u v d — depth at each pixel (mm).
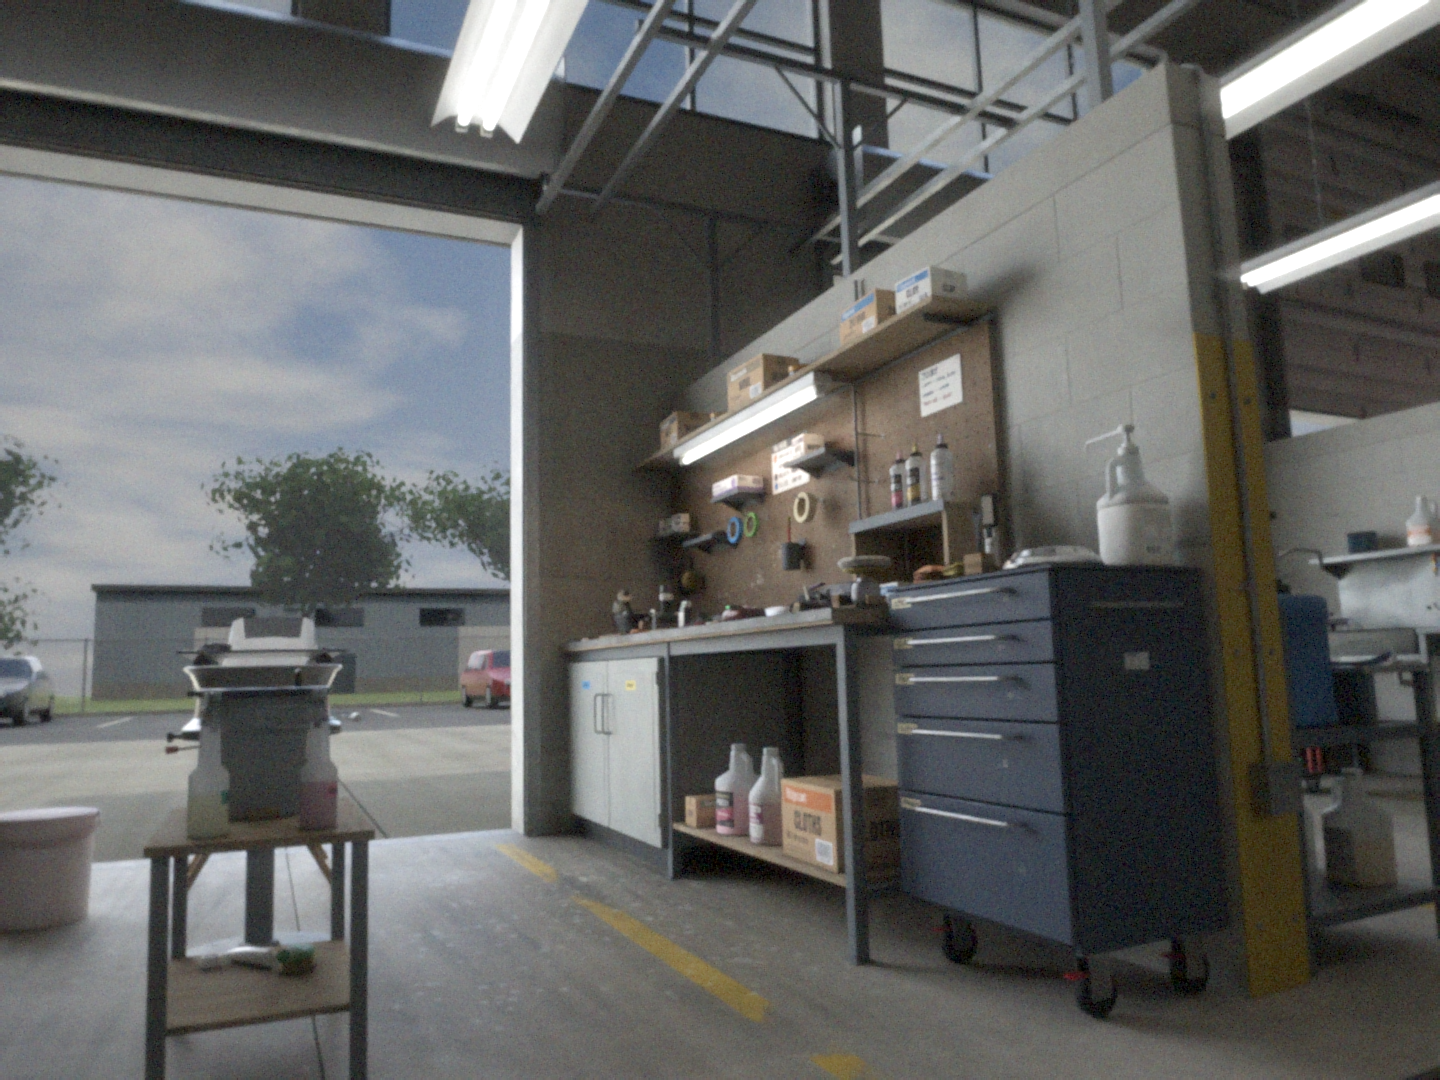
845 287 3757
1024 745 2136
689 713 3784
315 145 4676
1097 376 2603
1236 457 2321
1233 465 2325
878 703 3481
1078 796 2039
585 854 4171
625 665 4078
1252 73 3760
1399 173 8464
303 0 4781
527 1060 1931
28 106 4184
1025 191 2869
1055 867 2040
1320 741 2383
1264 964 2165
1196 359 2322
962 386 3068
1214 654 2257
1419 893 2474
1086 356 2640
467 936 2882
